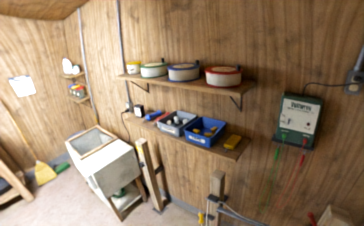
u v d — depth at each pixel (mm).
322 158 816
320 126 778
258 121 999
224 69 863
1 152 1865
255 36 831
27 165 2144
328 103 717
